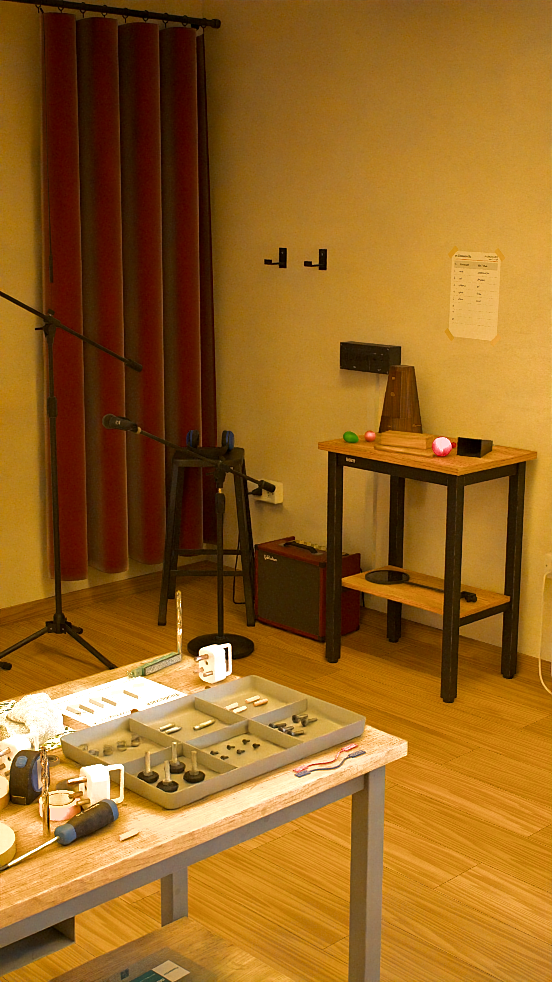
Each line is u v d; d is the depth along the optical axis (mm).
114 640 4897
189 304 5203
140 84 4895
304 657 4722
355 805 2135
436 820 3466
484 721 4138
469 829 3415
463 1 4347
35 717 2083
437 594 4465
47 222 4779
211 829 1831
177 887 2555
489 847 3318
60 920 1710
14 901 1616
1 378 4889
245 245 5288
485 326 4478
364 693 4374
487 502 4582
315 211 4980
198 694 2240
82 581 5303
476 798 3596
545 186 4222
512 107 4269
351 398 4985
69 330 4515
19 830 1801
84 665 4628
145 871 1803
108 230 4882
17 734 2042
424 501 4793
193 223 5151
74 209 4770
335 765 2019
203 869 3203
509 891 3103
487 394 4514
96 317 4964
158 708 2181
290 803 1939
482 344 4499
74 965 2789
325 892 3097
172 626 5064
